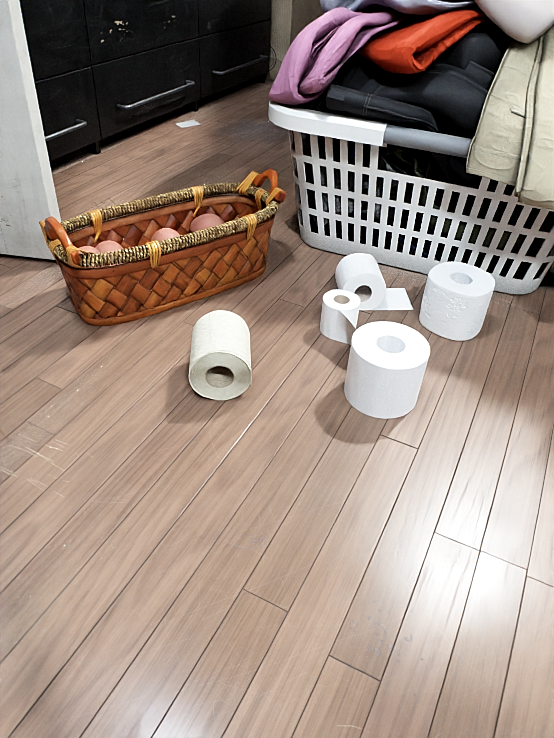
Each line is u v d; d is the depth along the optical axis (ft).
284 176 5.079
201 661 1.838
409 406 2.755
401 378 2.589
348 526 2.269
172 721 1.693
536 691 1.796
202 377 2.703
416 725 1.710
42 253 3.685
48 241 3.036
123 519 2.249
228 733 1.675
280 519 2.282
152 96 5.668
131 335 3.177
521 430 2.726
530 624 1.974
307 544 2.198
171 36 5.610
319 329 3.296
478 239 3.496
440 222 3.518
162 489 2.371
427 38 2.902
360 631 1.938
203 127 6.077
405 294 3.627
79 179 4.858
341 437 2.645
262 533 2.228
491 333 3.341
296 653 1.872
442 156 3.248
